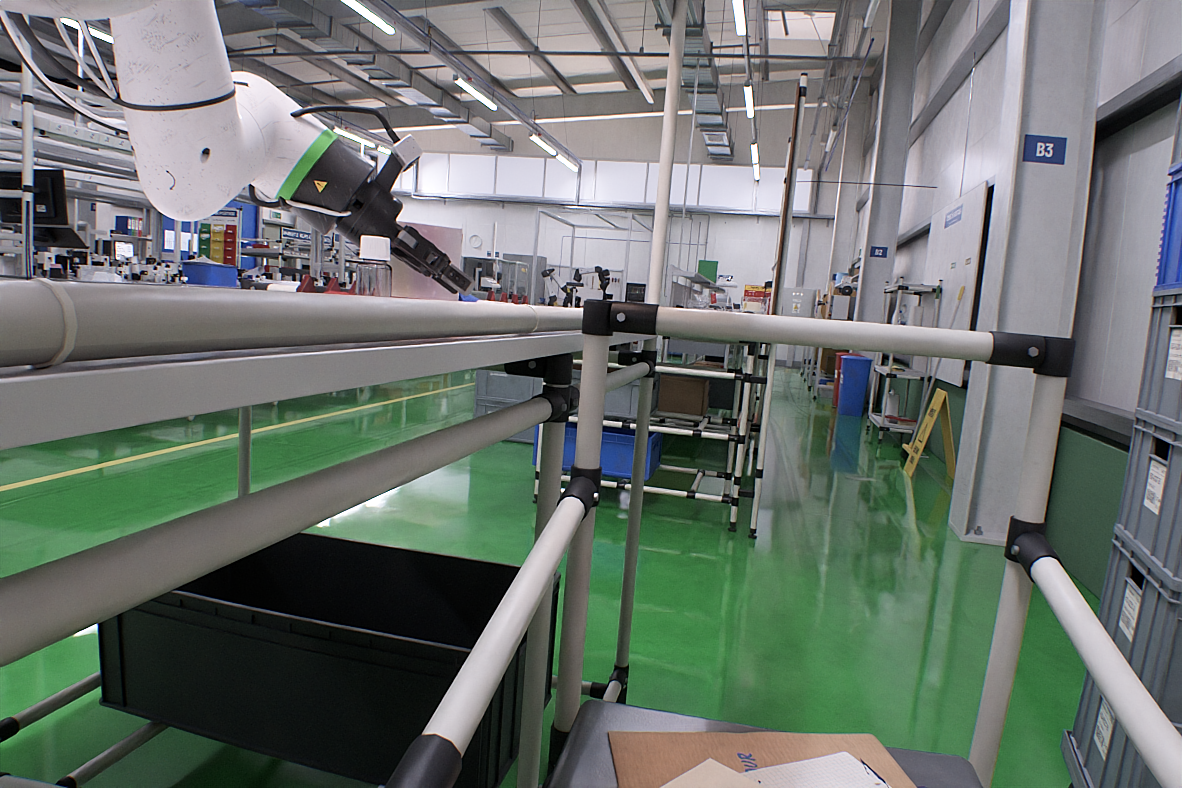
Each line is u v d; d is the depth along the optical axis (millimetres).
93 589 265
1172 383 1288
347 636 1238
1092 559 3057
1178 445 1207
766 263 16313
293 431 4982
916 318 6443
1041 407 720
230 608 1275
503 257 17126
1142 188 3158
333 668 1251
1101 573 2953
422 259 866
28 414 227
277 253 10770
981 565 3310
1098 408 3111
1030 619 2698
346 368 411
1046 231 3573
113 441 4237
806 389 11145
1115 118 3440
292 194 838
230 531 340
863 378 8308
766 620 2523
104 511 3016
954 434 5623
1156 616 1209
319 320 389
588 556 823
